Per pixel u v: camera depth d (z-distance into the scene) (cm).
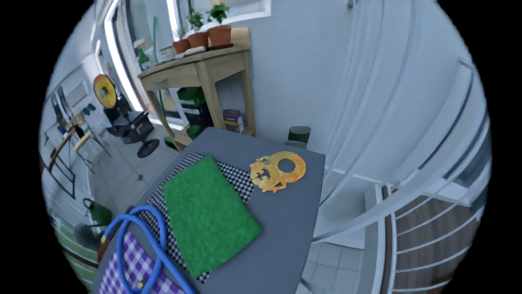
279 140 100.0
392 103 11.0
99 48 101.7
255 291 14.2
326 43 44.7
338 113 45.4
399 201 7.2
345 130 71.2
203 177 29.0
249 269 17.0
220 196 25.6
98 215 45.7
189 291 12.1
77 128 46.6
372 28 30.5
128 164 103.8
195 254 17.6
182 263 16.5
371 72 16.9
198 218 22.0
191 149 38.9
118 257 12.1
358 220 12.8
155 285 11.9
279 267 17.2
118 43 98.4
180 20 58.4
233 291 14.1
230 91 84.9
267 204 26.0
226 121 87.2
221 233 20.2
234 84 79.7
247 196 27.3
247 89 72.4
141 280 10.8
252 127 93.0
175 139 94.9
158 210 23.0
